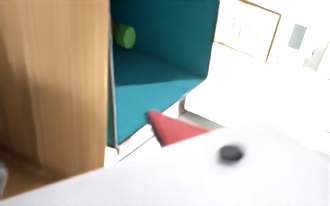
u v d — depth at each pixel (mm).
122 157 2890
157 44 663
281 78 3031
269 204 55
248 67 3075
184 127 115
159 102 554
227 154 66
